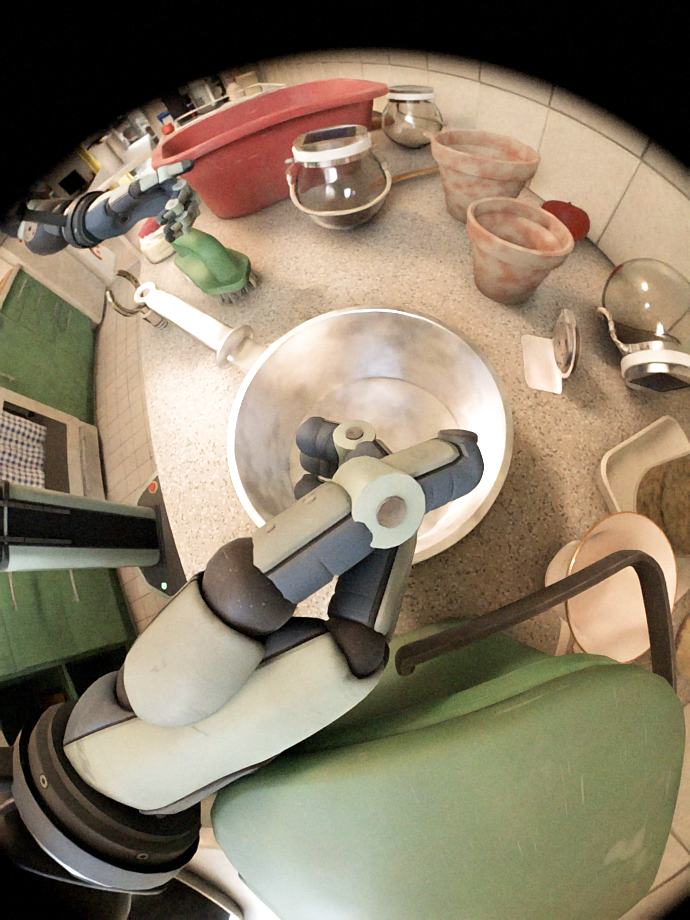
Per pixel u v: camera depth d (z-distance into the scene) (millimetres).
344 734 74
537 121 123
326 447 86
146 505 1003
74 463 1084
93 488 1195
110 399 1366
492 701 67
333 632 59
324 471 103
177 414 271
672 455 208
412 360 210
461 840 53
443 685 102
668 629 86
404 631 235
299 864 57
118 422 1343
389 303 252
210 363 270
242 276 235
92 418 1352
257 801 59
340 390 246
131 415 1329
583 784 50
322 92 167
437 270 249
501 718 57
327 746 71
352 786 57
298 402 230
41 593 759
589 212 194
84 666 1145
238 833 59
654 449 211
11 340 677
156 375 279
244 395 175
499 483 155
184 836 51
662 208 107
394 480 51
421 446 60
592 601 207
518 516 230
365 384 244
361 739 71
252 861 58
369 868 55
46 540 510
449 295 246
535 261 163
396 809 55
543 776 52
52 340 973
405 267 253
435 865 53
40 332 873
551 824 50
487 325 240
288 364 192
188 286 286
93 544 673
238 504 256
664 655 88
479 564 232
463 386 194
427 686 107
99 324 1463
